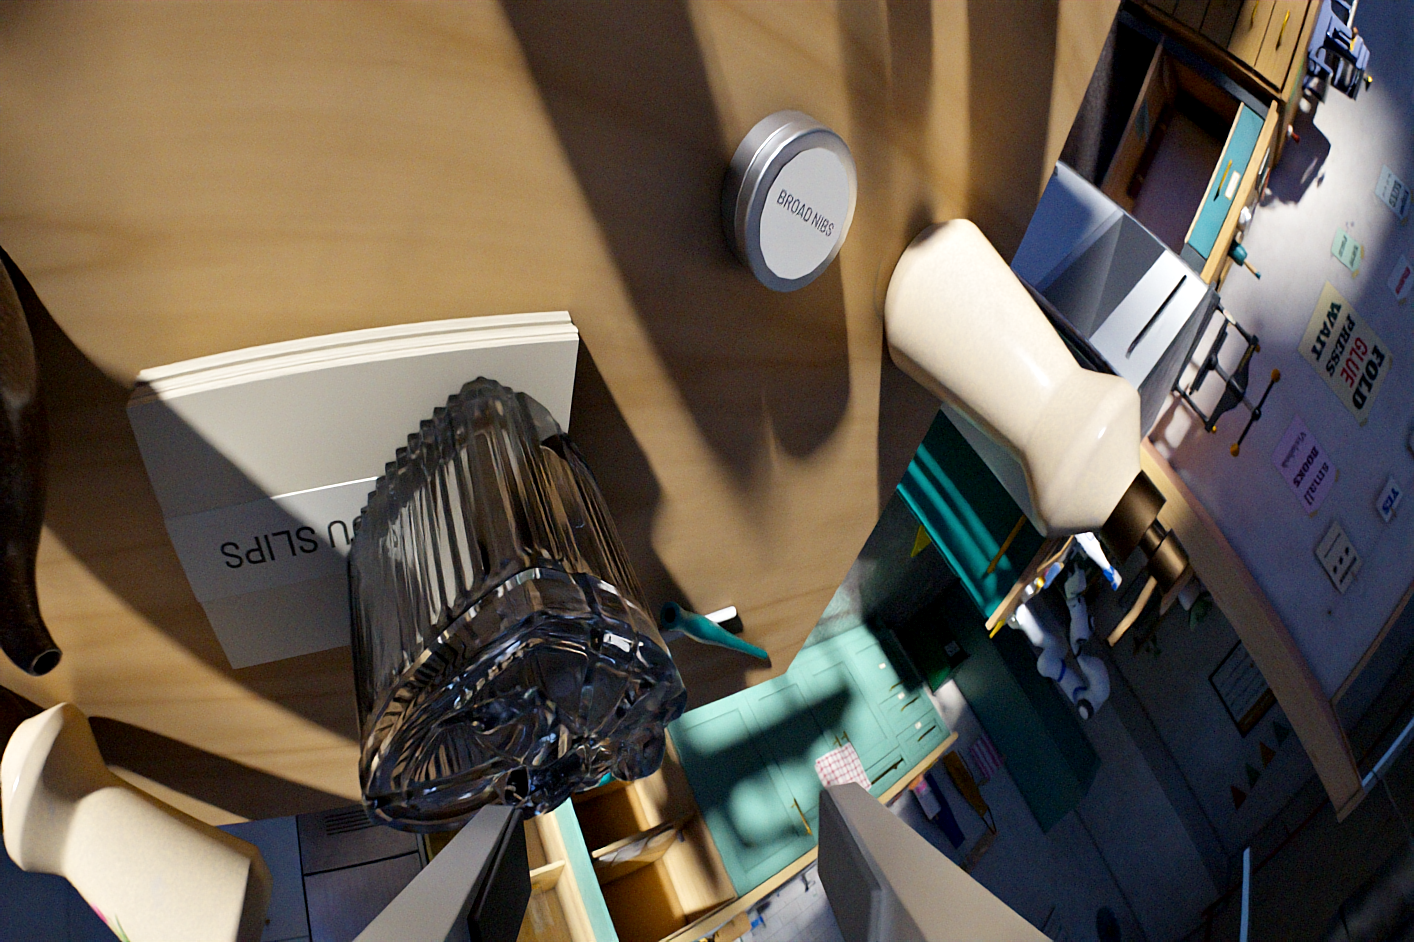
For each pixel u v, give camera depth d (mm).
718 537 301
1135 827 3258
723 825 2215
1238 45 952
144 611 139
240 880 151
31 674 60
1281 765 2454
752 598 367
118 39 61
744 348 227
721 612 349
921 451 1700
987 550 1500
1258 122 983
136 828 126
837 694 2982
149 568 133
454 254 145
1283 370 1274
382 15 98
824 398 276
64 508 102
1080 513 178
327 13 91
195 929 125
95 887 103
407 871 1592
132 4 59
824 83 169
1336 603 1060
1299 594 1224
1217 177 1174
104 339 92
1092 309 1114
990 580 1492
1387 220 724
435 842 2151
